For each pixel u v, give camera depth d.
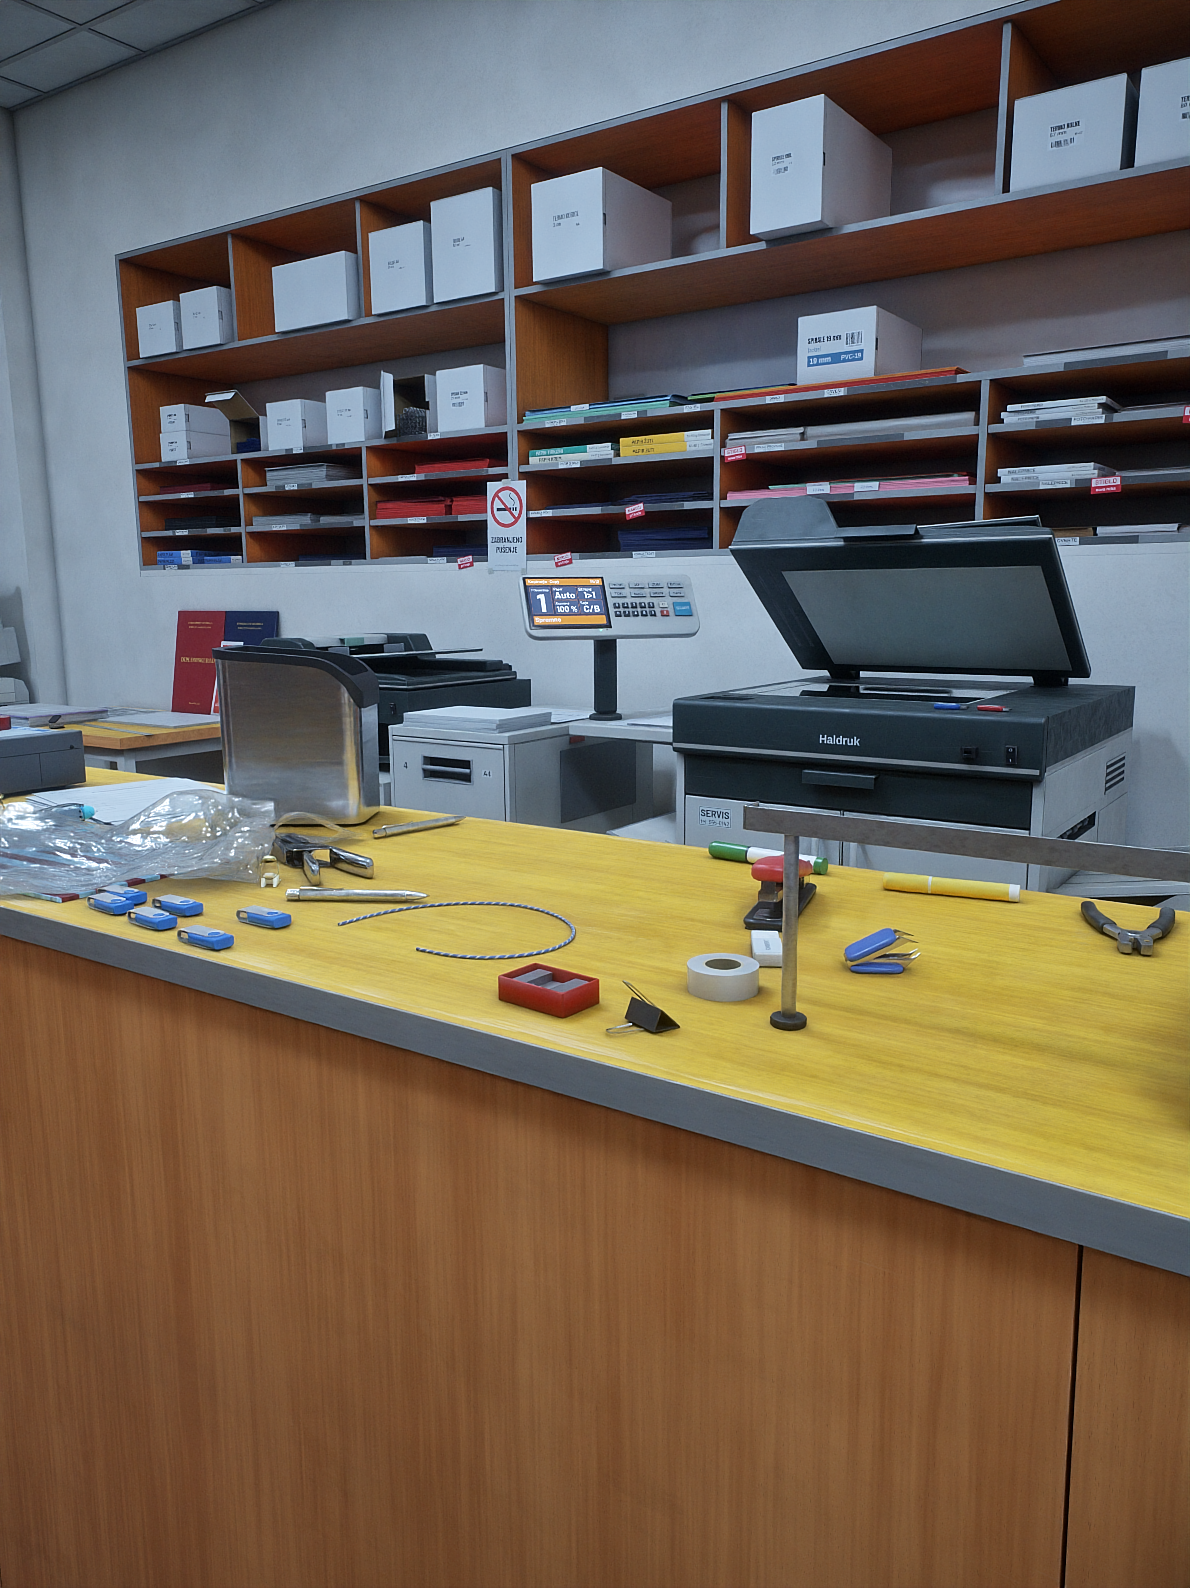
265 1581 1.035
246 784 1.457
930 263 3.143
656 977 0.884
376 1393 0.913
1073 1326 0.594
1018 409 2.709
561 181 3.244
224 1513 1.057
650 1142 0.728
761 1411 0.709
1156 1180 0.579
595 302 3.521
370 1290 0.900
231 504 4.745
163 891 1.154
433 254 3.554
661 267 3.154
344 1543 0.963
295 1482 0.990
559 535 3.714
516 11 3.294
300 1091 0.914
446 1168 0.834
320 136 3.765
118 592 4.714
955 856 2.104
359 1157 0.885
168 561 4.527
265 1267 0.972
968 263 3.148
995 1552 0.636
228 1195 0.987
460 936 0.993
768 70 2.915
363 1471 0.936
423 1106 0.838
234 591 4.319
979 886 1.093
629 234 3.300
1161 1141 0.619
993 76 2.901
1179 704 2.598
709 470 3.533
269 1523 1.020
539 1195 0.787
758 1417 0.711
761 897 1.007
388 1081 0.855
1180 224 2.843
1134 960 0.916
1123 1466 0.590
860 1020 0.793
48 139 4.539
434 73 3.481
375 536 3.923
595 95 3.193
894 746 2.118
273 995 0.897
